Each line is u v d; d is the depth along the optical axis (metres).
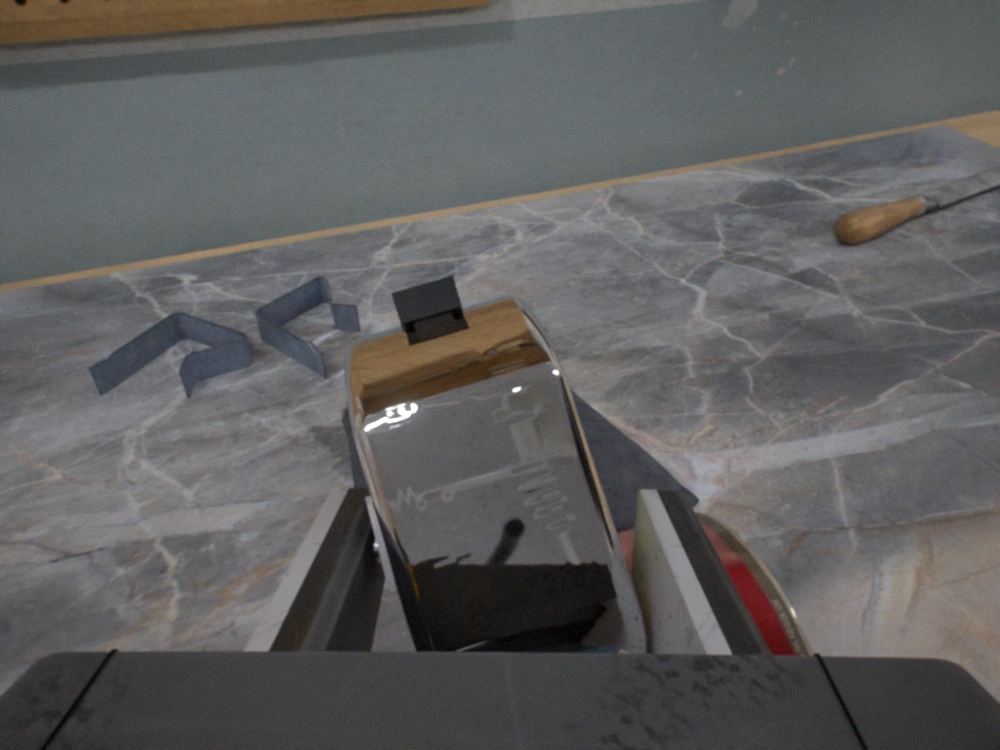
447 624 0.118
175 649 0.349
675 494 0.136
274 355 0.522
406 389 0.125
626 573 0.121
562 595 0.119
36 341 0.530
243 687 0.071
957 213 0.702
